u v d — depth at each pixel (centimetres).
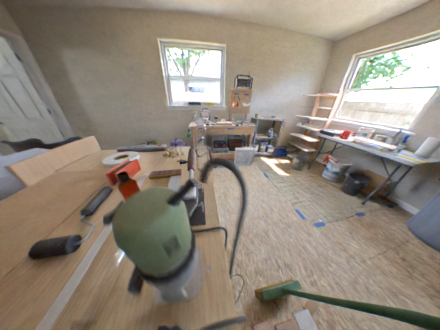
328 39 192.9
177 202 10.9
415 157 107.2
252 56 191.5
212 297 17.5
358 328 55.8
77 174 46.2
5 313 14.0
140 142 232.6
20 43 127.6
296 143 274.2
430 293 65.7
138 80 181.8
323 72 222.2
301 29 174.6
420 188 119.9
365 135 157.1
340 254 91.0
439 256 84.3
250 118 247.1
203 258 22.5
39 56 142.3
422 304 61.7
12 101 150.3
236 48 182.4
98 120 199.1
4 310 14.3
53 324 13.6
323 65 215.3
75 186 39.4
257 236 106.1
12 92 145.9
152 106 204.5
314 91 239.4
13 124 163.6
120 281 18.6
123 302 16.4
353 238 102.6
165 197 11.7
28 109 160.1
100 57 158.1
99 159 60.4
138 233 8.7
